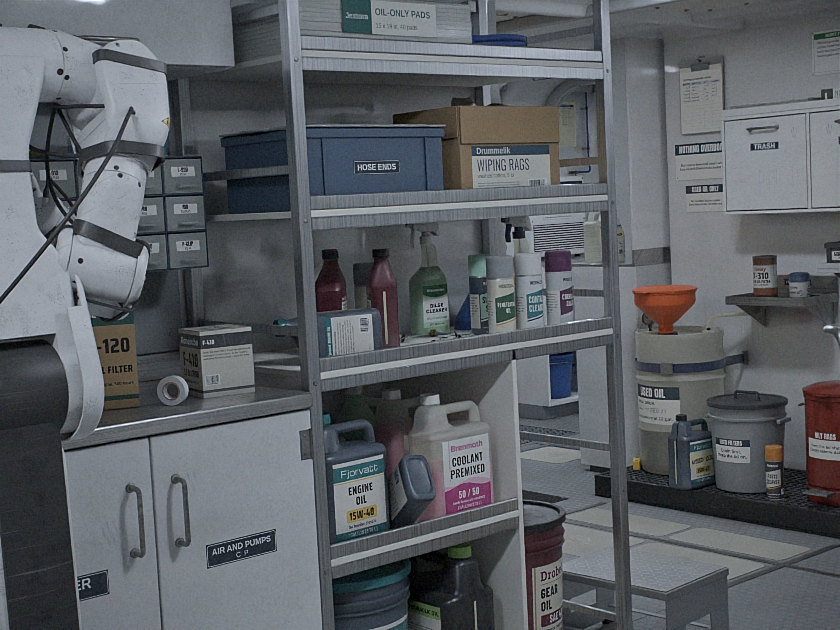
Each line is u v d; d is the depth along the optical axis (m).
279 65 2.801
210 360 2.640
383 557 2.840
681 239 5.844
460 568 3.037
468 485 3.032
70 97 1.890
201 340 2.628
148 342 2.955
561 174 8.174
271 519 2.609
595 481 5.588
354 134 2.812
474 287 3.246
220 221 3.083
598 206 3.252
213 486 2.520
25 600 1.765
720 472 5.178
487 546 3.199
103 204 1.847
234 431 2.546
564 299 3.240
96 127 1.894
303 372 2.706
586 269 5.987
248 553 2.576
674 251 5.880
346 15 2.763
